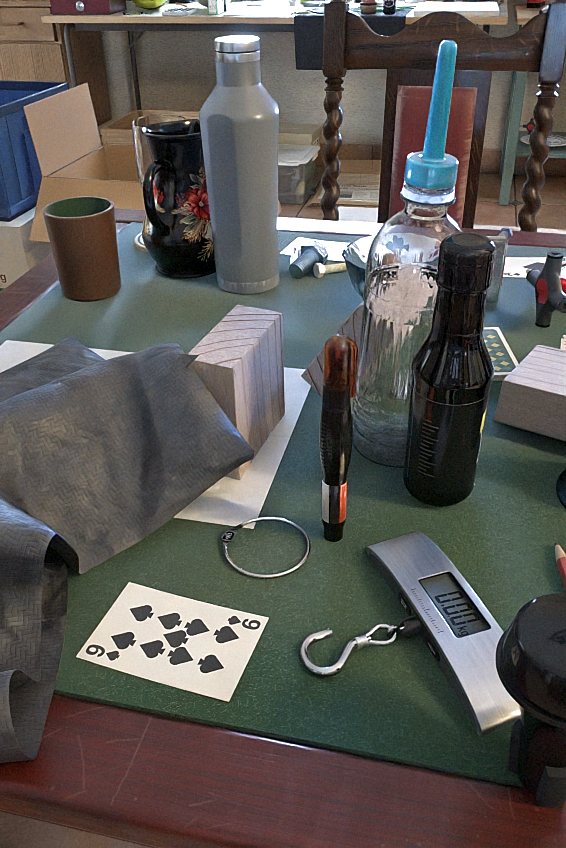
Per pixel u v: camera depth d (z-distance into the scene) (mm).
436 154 442
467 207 1342
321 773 352
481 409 465
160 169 766
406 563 446
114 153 1948
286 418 601
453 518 499
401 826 331
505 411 564
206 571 463
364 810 337
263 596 445
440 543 479
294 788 346
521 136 3448
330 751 362
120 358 526
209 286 823
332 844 325
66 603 442
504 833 327
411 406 480
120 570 466
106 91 3914
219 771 354
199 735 370
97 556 469
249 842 328
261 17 2884
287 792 344
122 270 866
